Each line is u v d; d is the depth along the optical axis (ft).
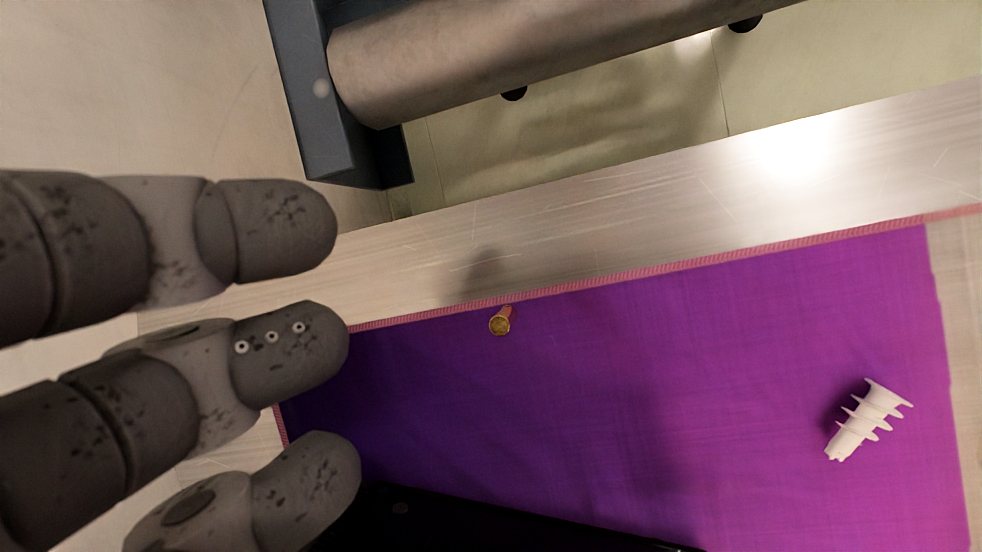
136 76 1.426
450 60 0.627
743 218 0.537
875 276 0.512
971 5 2.484
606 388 0.594
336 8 0.830
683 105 2.848
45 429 0.229
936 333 0.508
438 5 0.615
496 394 0.627
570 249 0.586
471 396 0.635
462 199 3.226
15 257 0.192
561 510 0.632
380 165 0.933
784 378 0.547
